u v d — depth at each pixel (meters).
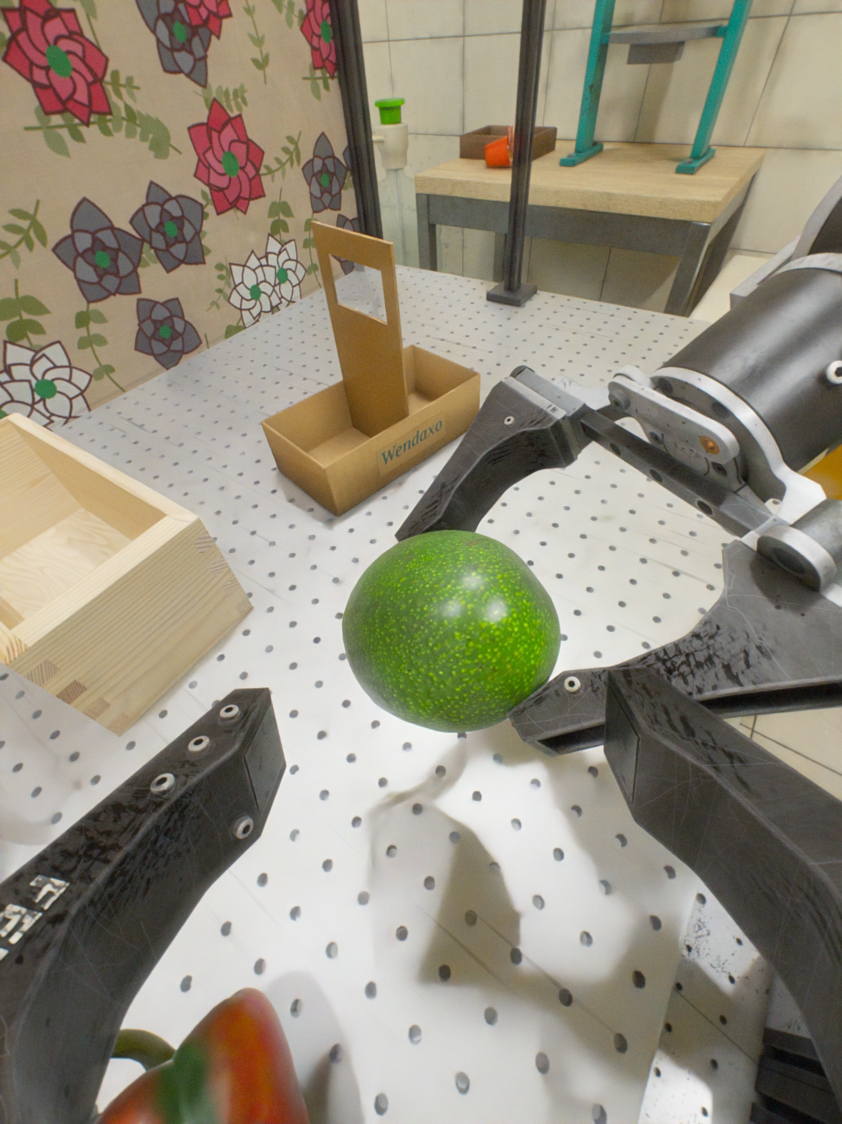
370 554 0.402
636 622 0.342
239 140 0.605
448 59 1.277
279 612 0.368
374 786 0.280
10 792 0.291
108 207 0.520
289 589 0.385
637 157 1.061
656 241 0.907
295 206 0.707
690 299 1.316
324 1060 0.208
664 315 0.662
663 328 0.637
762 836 0.073
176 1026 0.218
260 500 0.456
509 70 1.217
